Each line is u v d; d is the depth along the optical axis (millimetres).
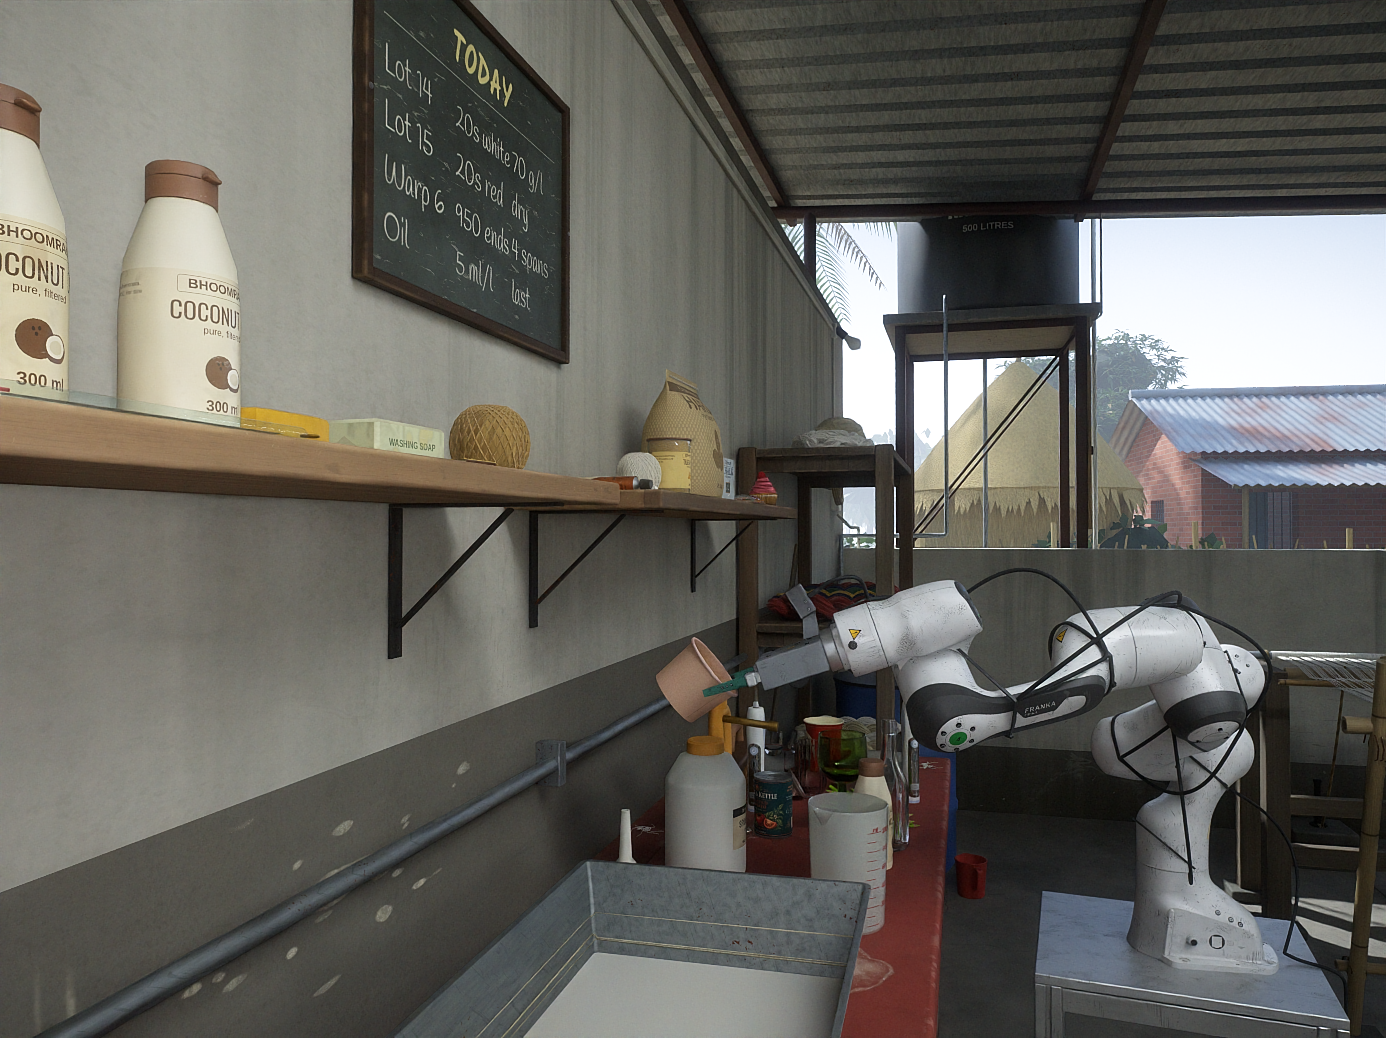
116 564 711
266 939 814
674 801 1481
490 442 1006
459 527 1193
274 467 545
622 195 1770
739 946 1154
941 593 1268
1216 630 4310
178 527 767
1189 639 1314
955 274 4879
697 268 2267
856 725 3265
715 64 3398
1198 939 1609
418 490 724
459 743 1191
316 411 931
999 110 3655
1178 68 3271
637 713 1745
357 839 990
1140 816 1684
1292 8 2846
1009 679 4530
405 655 1077
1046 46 3188
